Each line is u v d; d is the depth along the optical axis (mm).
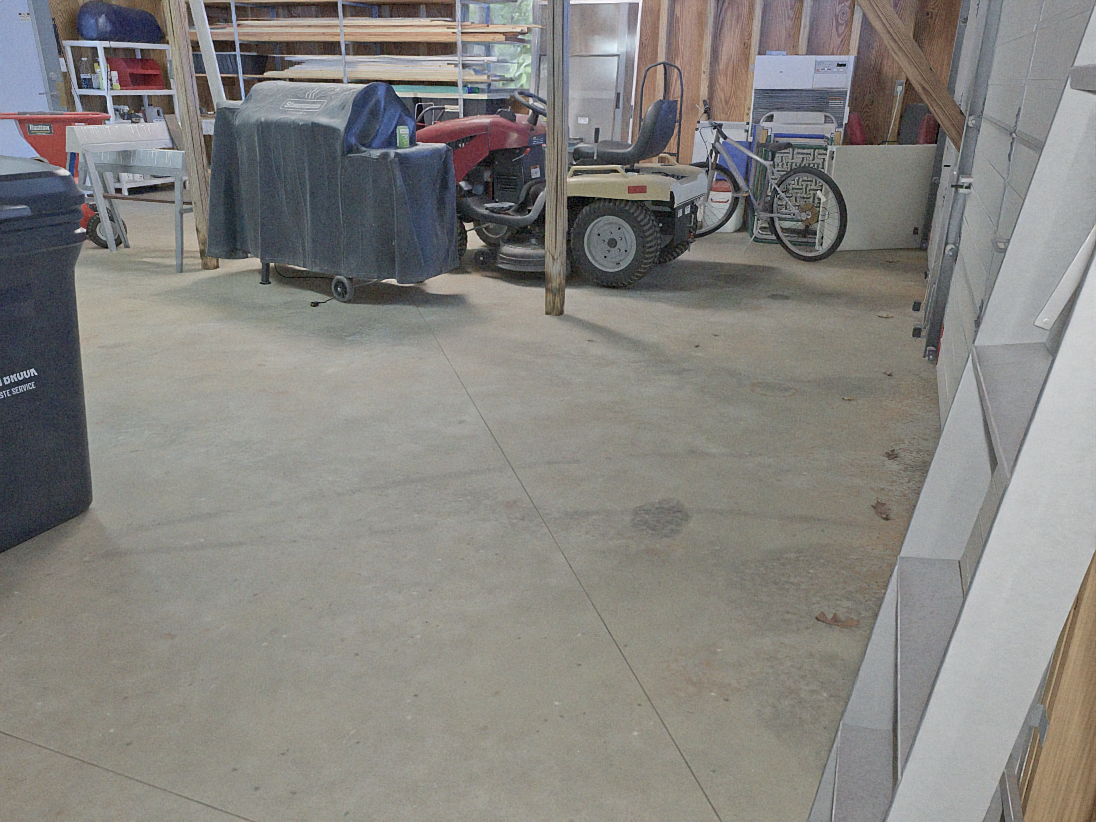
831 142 6610
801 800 1575
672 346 4215
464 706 1794
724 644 2001
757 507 2642
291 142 4787
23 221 2132
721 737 1720
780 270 5915
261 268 5766
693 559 2352
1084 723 1362
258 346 4129
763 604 2156
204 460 2913
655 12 7753
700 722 1759
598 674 1894
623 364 3941
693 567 2314
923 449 3074
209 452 2974
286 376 3727
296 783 1597
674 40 7774
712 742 1707
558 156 4419
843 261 6226
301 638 2004
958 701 754
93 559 2318
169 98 9792
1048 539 690
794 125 7213
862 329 4540
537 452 3007
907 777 791
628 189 5020
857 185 6446
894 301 5119
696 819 1531
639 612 2116
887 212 6586
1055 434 666
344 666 1911
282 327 4440
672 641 2009
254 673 1886
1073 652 1330
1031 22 2437
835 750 1337
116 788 1584
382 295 5112
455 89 8061
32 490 2354
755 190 6849
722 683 1873
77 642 1983
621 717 1770
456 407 3405
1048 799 1428
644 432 3189
